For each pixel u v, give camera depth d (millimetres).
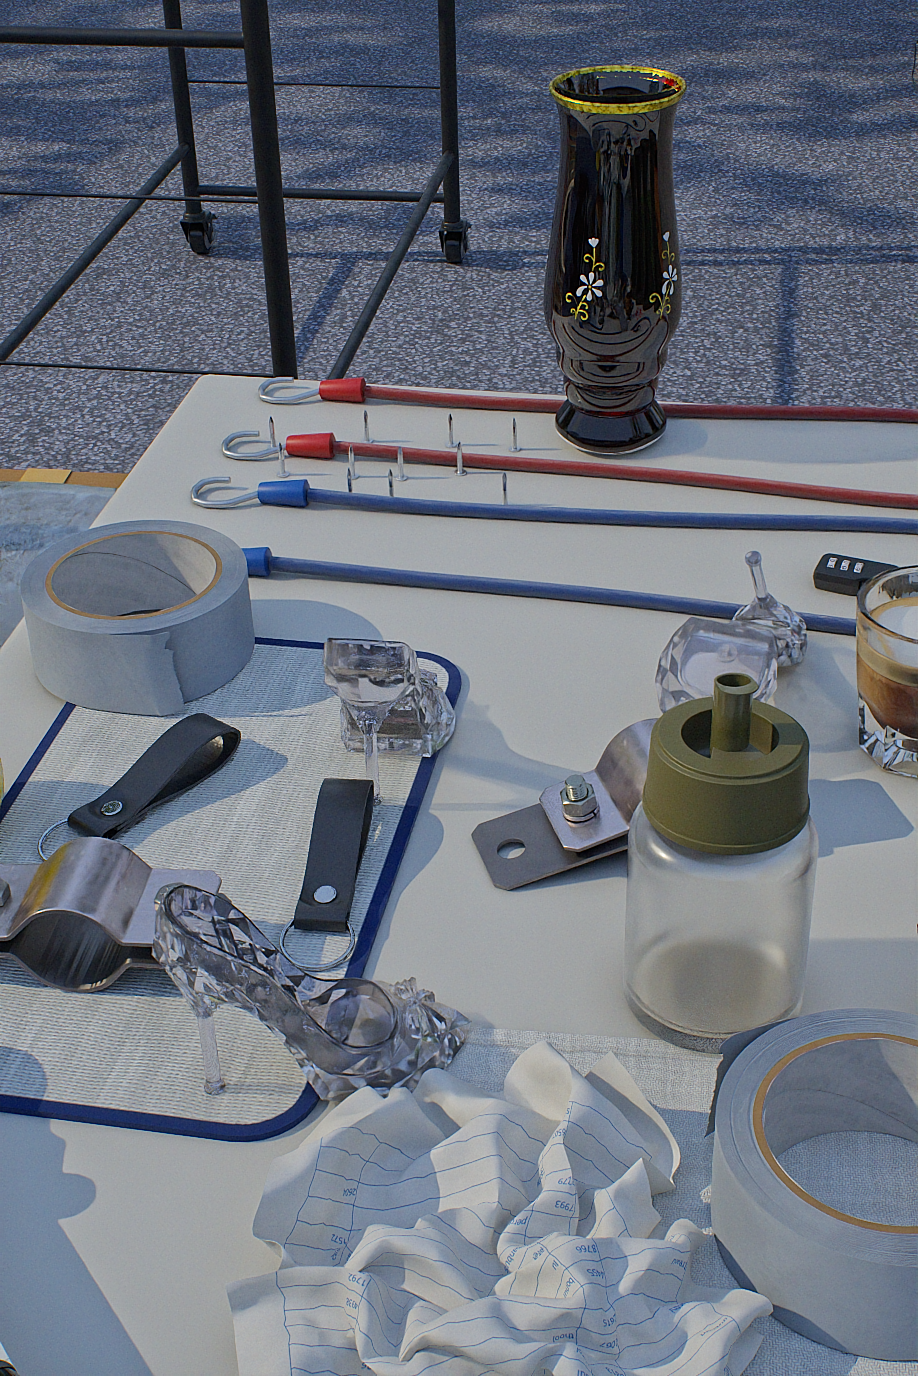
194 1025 709
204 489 1082
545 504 1057
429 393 1163
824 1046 633
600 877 781
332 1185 618
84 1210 640
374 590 982
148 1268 619
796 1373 578
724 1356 558
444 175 3156
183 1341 595
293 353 2193
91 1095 681
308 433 1140
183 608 879
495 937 751
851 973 729
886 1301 566
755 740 671
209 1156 659
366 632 947
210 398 1185
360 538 1029
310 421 1154
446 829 811
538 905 767
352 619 958
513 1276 583
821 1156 651
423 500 1047
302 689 899
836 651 922
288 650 929
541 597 972
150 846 801
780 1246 576
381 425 1147
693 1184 642
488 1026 709
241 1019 711
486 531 1032
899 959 735
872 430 1125
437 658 920
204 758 850
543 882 779
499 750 859
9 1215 639
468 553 1012
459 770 847
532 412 1157
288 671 913
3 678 919
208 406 1176
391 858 790
